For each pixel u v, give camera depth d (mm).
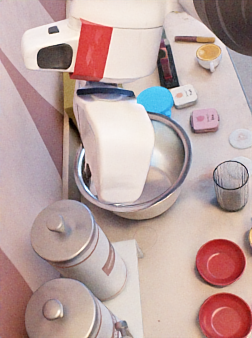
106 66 341
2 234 576
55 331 472
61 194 863
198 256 723
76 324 468
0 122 649
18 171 676
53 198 810
